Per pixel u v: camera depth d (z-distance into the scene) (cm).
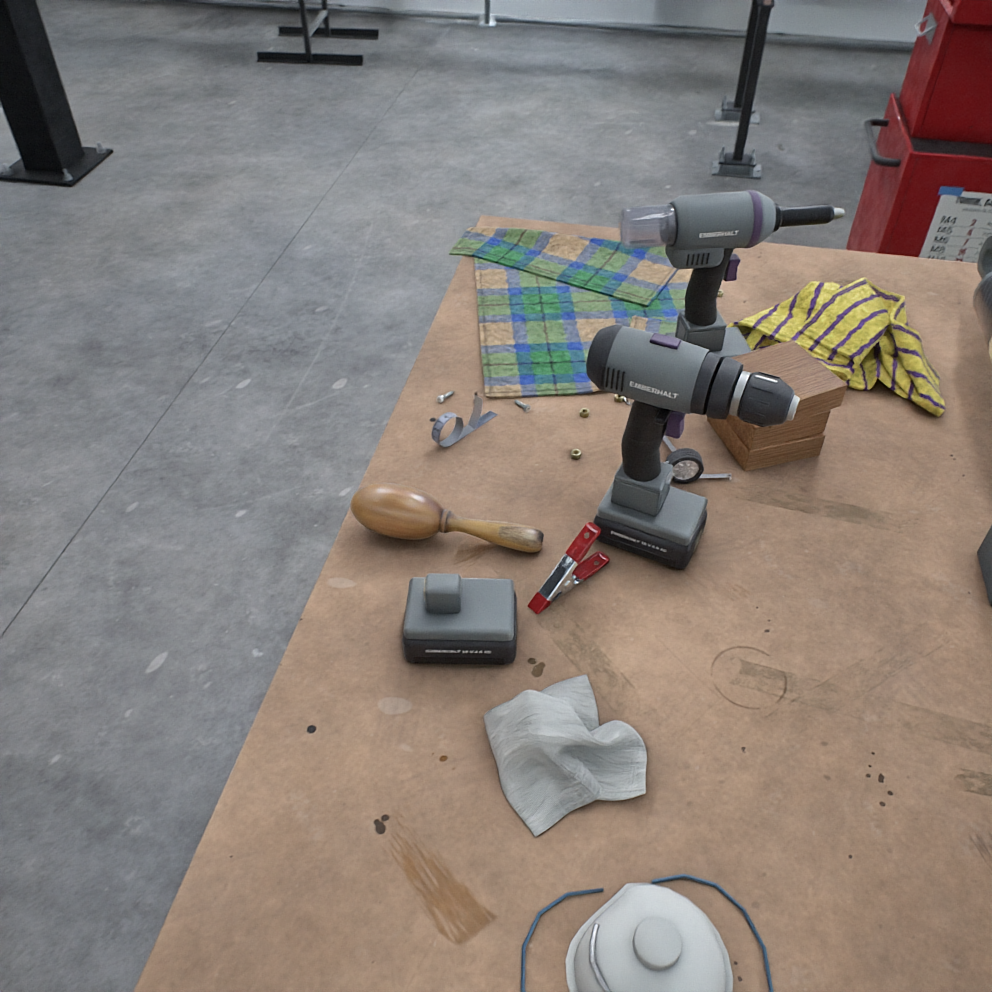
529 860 73.0
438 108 423.4
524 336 125.9
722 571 95.3
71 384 269.6
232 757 181.1
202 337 287.4
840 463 107.6
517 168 376.9
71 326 291.8
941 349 124.6
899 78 453.8
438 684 85.1
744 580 94.4
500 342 124.8
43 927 157.3
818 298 122.8
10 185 365.1
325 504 233.2
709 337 113.3
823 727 81.8
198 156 384.9
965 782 77.9
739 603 92.2
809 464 107.4
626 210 350.1
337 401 263.9
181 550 221.5
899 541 98.5
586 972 64.6
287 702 83.6
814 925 69.3
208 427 255.3
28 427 255.2
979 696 84.2
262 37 496.0
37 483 238.6
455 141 396.4
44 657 198.5
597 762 78.6
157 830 170.1
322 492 236.4
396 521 94.7
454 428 110.6
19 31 333.9
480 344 125.1
